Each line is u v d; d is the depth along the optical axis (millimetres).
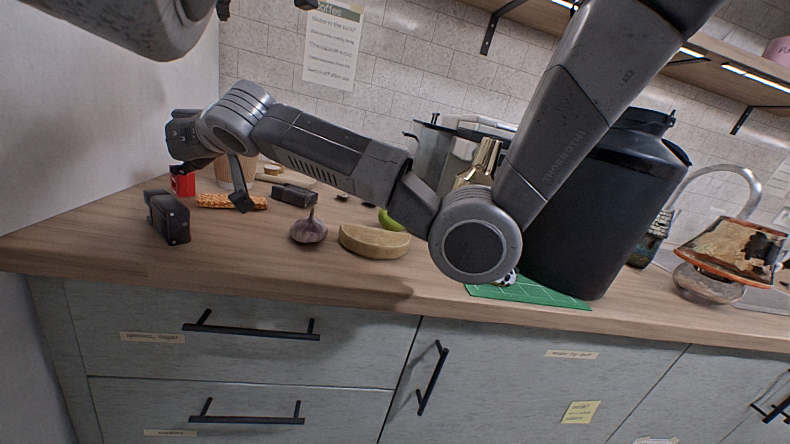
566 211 494
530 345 520
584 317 477
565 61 209
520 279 537
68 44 368
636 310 538
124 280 348
